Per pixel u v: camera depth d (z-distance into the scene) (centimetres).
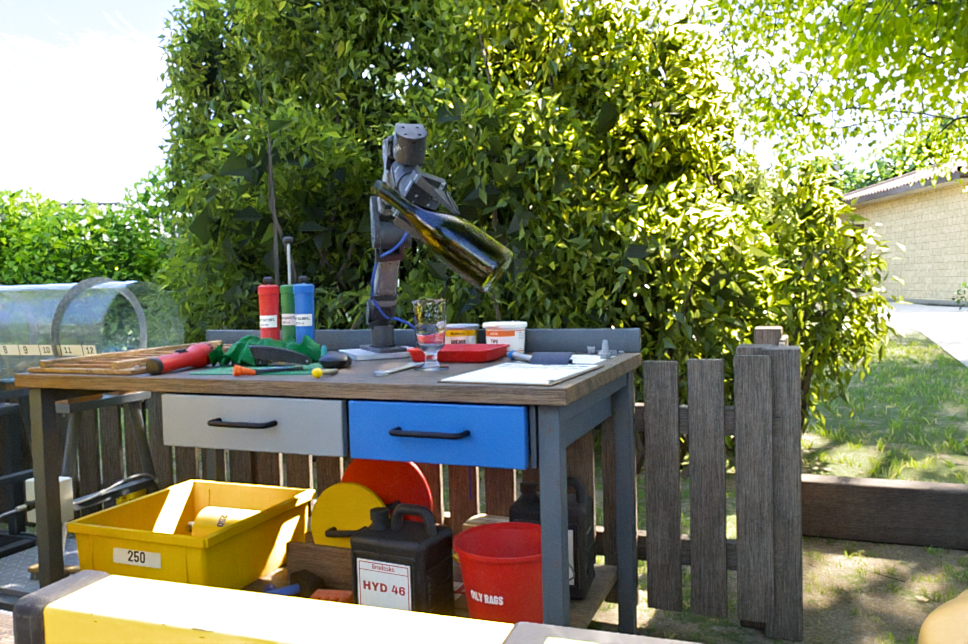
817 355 395.4
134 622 17.5
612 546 211.8
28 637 18.4
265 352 169.1
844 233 361.9
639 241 329.3
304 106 460.7
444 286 367.9
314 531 196.5
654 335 412.3
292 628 16.7
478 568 151.5
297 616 17.3
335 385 151.8
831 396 375.9
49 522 187.6
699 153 374.5
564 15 383.0
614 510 211.1
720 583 201.5
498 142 348.1
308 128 393.2
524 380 141.1
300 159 385.0
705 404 200.6
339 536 188.6
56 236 738.0
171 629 17.2
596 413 178.6
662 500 206.1
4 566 248.0
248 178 402.4
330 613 17.5
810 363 394.7
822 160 384.4
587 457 213.3
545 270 351.1
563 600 138.5
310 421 154.4
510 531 169.9
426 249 422.2
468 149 379.8
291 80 454.3
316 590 178.7
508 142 408.4
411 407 145.7
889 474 346.5
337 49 435.7
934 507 259.5
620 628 194.6
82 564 190.5
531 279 367.6
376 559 160.3
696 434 201.9
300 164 384.6
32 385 183.6
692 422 202.1
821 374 375.6
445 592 164.0
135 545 183.6
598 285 359.6
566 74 409.5
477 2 387.2
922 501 260.8
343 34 460.1
